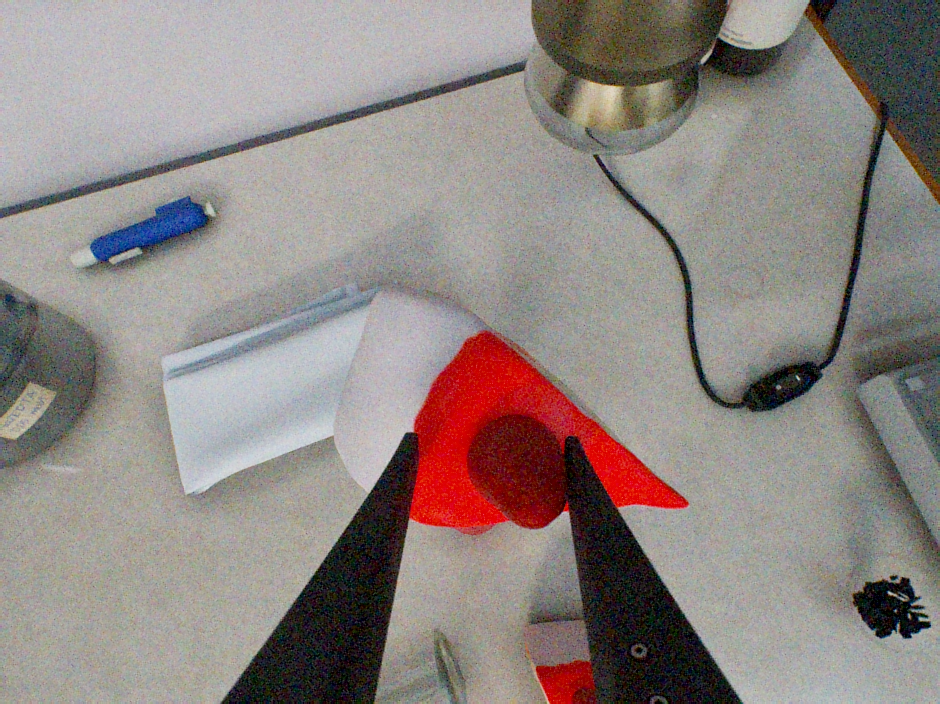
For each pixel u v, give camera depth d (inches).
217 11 21.65
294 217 24.94
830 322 21.96
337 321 20.10
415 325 7.20
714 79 26.20
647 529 19.80
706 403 21.17
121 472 21.52
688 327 22.09
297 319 21.40
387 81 26.72
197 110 25.15
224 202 25.41
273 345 20.48
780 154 24.64
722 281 22.79
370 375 7.73
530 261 23.57
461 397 6.48
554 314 22.71
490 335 6.64
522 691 18.36
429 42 25.53
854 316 21.99
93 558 20.51
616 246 23.58
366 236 24.41
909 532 19.32
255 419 20.26
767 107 25.51
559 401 6.51
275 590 19.80
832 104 25.36
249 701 3.31
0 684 19.30
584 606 4.80
